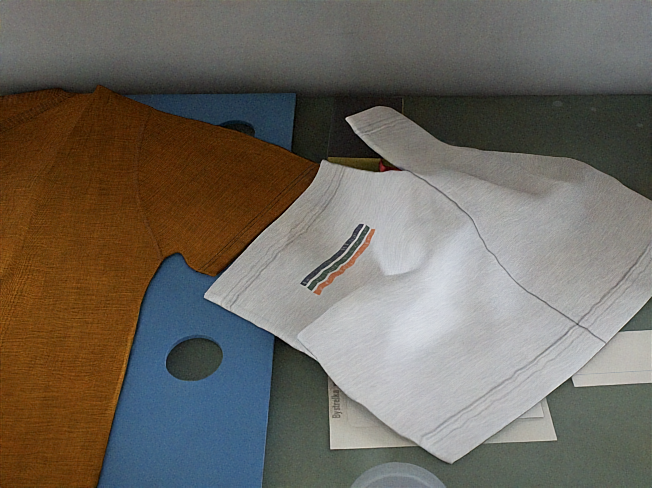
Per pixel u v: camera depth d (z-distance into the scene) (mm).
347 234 641
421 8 761
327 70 813
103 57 809
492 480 491
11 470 491
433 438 508
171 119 756
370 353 544
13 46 802
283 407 534
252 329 573
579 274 607
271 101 781
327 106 786
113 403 527
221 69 816
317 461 504
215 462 497
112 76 825
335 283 602
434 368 546
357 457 506
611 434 512
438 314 571
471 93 829
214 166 704
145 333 573
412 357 551
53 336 568
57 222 655
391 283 565
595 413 524
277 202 664
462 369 544
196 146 727
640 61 796
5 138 741
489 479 492
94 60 811
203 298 596
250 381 541
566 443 509
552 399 533
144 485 486
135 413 524
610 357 556
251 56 804
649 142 732
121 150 719
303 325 572
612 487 486
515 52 792
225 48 798
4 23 783
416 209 604
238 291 594
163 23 779
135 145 724
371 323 553
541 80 815
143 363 554
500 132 748
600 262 615
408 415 519
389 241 603
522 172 653
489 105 780
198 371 557
